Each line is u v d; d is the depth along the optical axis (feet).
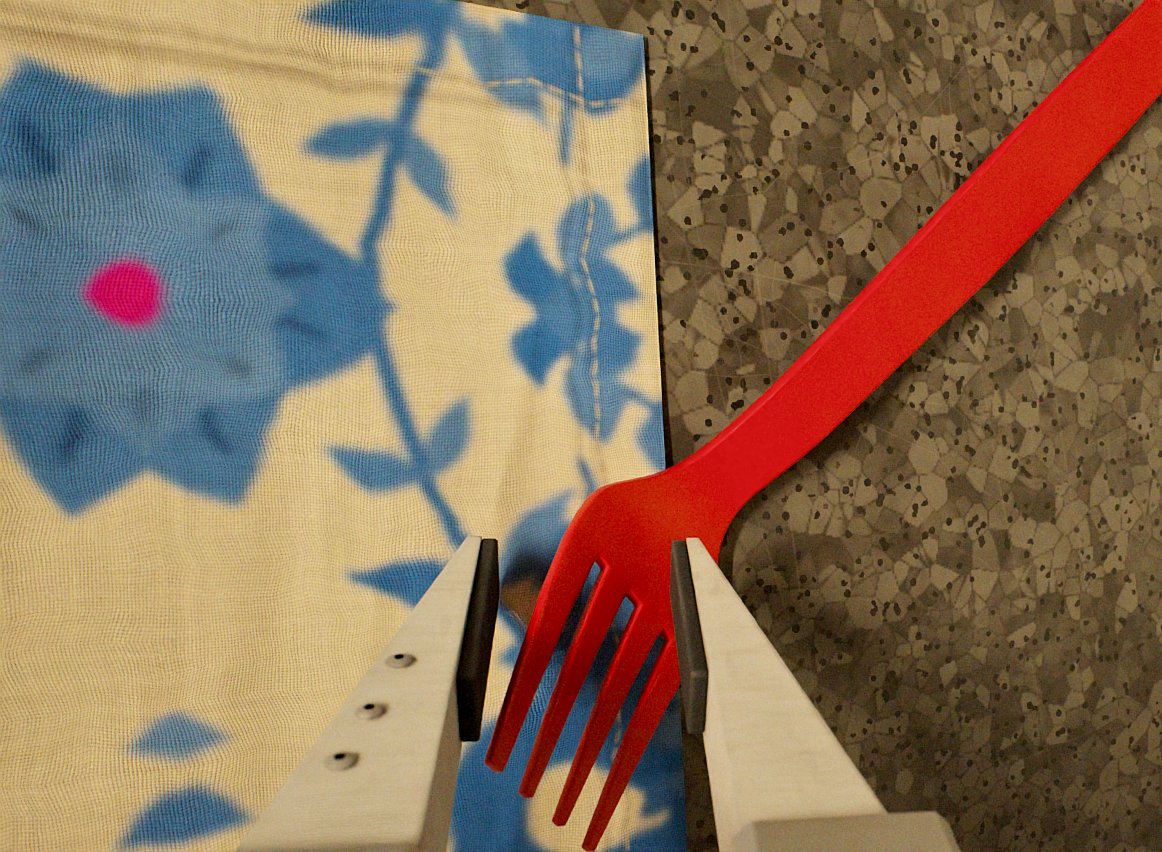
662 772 0.519
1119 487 0.664
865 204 0.557
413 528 0.453
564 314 0.480
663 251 0.504
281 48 0.415
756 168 0.524
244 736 0.427
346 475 0.438
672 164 0.503
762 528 0.542
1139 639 0.683
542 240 0.473
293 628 0.433
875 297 0.534
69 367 0.389
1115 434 0.659
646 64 0.493
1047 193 0.594
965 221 0.559
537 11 0.467
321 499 0.434
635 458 0.501
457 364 0.458
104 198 0.390
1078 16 0.618
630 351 0.497
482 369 0.464
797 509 0.551
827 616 0.565
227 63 0.406
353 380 0.436
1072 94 0.593
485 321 0.463
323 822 0.283
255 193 0.414
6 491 0.383
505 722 0.389
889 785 0.594
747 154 0.521
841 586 0.568
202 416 0.411
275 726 0.432
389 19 0.435
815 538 0.558
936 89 0.573
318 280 0.427
